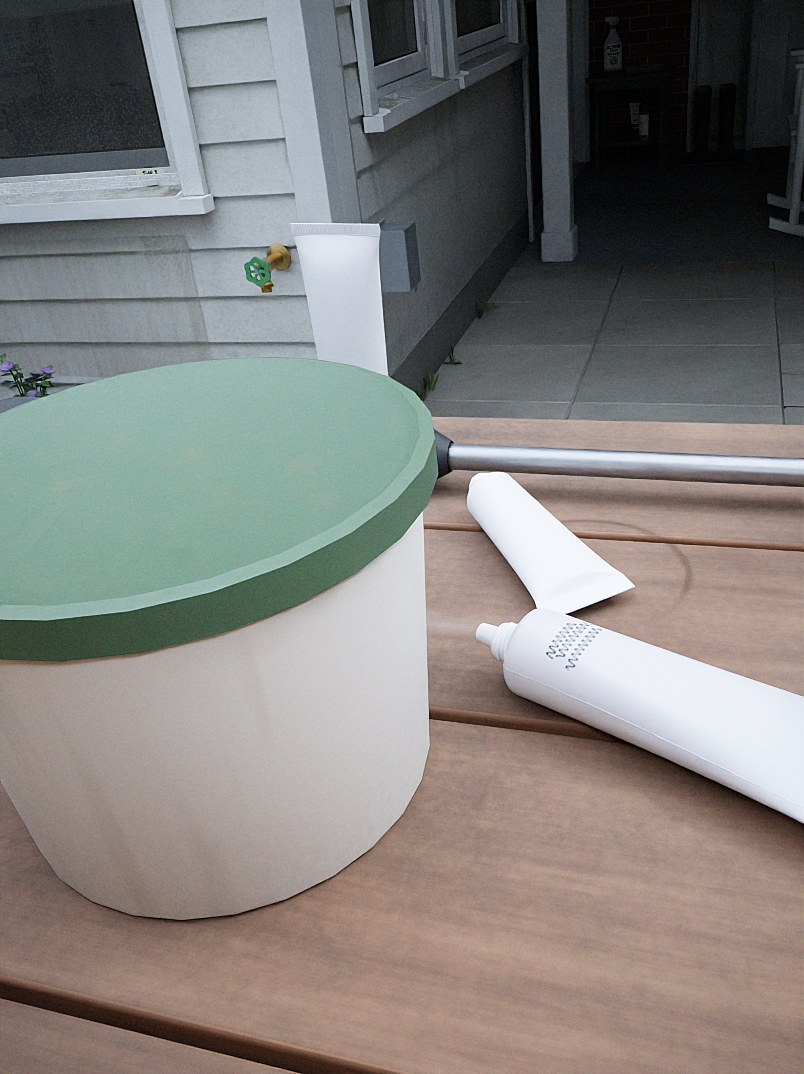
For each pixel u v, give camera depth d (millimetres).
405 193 2640
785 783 269
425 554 429
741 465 427
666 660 305
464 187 3218
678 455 437
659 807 288
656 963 244
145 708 223
